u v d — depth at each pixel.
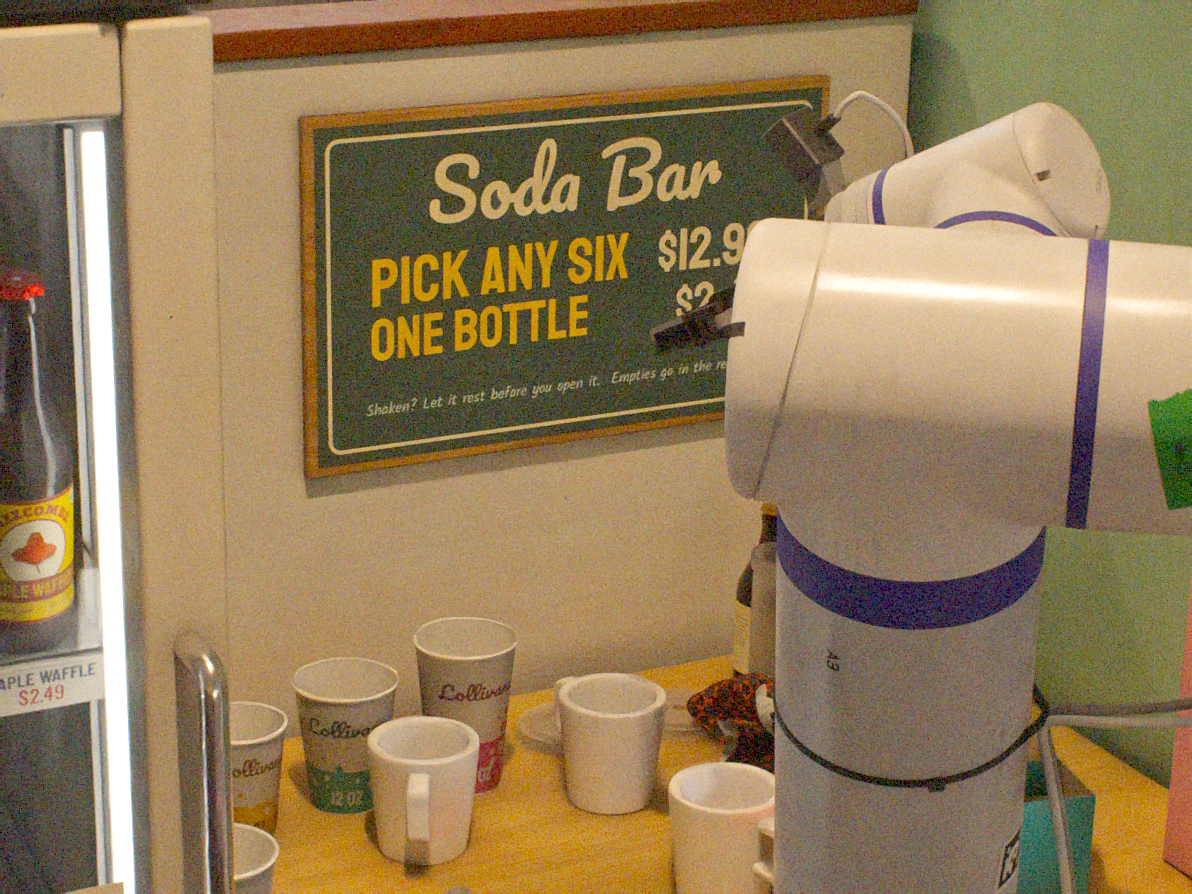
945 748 1.154
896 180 1.740
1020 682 1.161
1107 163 2.264
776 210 2.437
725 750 2.275
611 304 2.386
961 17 2.427
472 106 2.263
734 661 2.467
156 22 1.404
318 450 2.294
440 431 2.345
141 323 1.451
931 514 1.077
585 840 2.168
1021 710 1.175
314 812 2.206
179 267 1.451
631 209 2.366
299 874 2.103
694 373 2.451
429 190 2.267
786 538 1.135
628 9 2.308
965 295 1.052
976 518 1.083
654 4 2.321
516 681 2.479
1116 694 2.354
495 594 2.439
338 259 2.247
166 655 1.520
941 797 1.170
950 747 1.154
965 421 1.047
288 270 2.243
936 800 1.171
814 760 1.179
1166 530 1.072
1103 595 2.351
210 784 1.503
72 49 1.386
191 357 1.471
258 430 2.276
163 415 1.473
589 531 2.465
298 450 2.299
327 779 2.189
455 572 2.411
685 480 2.498
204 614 1.523
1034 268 1.057
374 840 2.160
